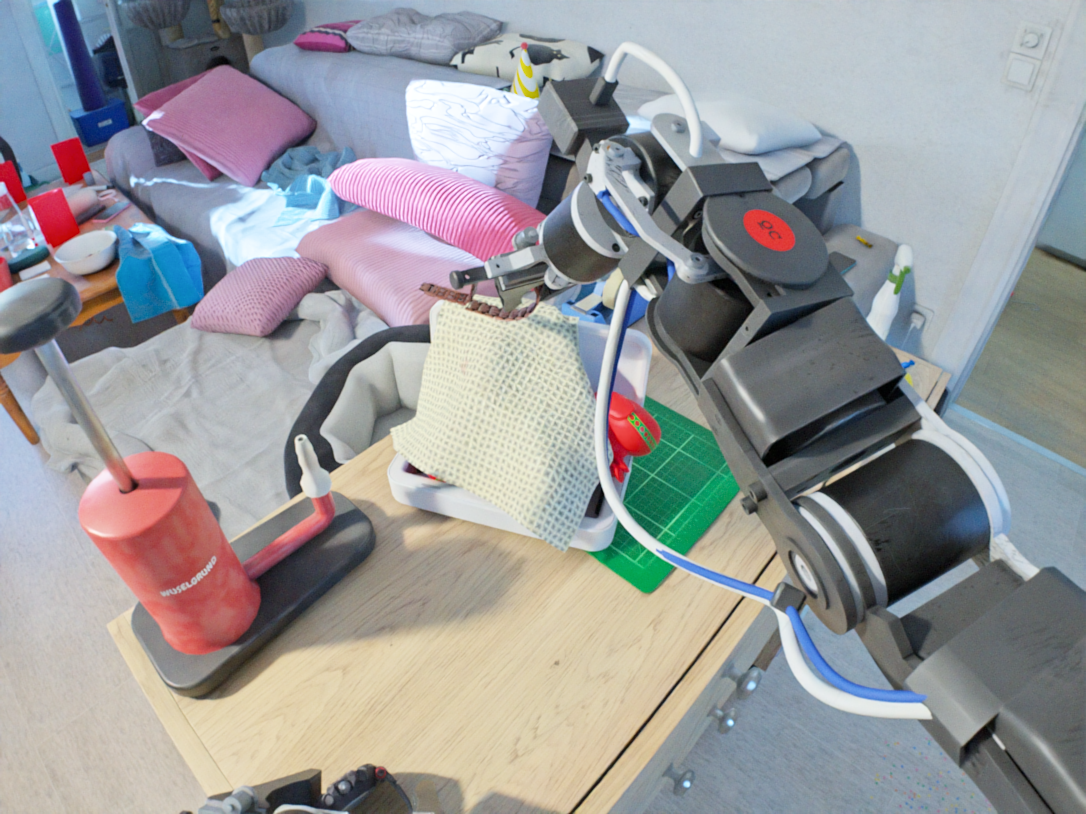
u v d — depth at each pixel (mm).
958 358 1845
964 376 1869
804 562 246
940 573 235
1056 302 2541
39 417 1282
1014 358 2221
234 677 491
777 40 1751
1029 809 156
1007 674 176
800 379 254
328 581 542
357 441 1151
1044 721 156
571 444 557
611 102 373
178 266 1888
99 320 2431
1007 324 2395
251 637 494
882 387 274
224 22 3438
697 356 317
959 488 230
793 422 248
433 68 2254
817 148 1677
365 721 468
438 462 589
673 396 752
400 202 1582
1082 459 1818
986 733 175
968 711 174
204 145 2253
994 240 1600
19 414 1799
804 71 1747
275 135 2385
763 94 1873
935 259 1762
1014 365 2188
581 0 2123
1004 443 1879
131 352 1535
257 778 431
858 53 1615
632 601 548
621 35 2096
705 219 273
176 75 3544
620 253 376
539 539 599
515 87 1919
